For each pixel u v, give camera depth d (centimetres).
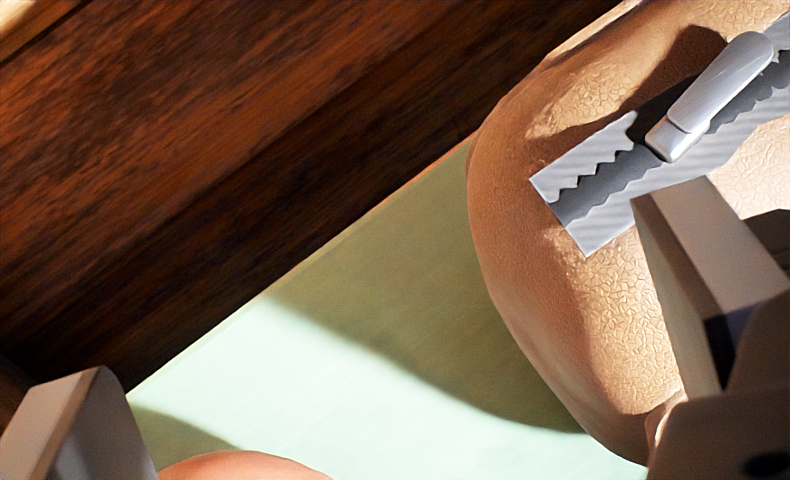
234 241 78.3
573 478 43.4
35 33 57.9
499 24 78.0
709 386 11.9
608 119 33.7
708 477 7.4
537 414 44.2
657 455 7.8
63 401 13.9
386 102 77.1
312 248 83.8
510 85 83.5
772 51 32.8
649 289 32.6
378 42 72.5
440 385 45.0
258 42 66.8
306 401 45.5
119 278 74.4
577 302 33.7
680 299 12.1
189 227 74.8
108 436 14.1
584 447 43.6
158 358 82.7
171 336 81.7
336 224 83.4
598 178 33.0
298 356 46.1
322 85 72.3
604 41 35.1
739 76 32.7
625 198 32.7
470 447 44.2
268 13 65.7
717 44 33.9
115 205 69.5
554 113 34.4
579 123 34.0
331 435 45.1
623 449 38.9
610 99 33.9
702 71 33.7
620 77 34.1
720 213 12.9
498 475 43.8
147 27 61.6
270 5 65.4
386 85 75.9
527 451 43.9
